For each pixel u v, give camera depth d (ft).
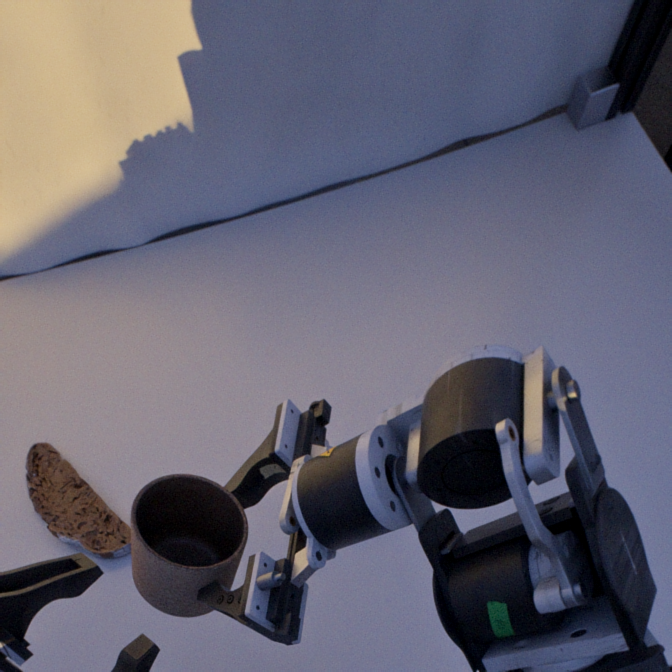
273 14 2.049
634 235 2.472
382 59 2.264
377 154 2.543
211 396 2.299
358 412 2.266
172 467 2.210
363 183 2.590
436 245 2.488
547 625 0.954
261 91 2.214
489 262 2.456
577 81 2.613
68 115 2.091
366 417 2.259
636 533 0.941
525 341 2.342
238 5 2.000
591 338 2.337
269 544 2.110
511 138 2.637
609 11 2.431
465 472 0.892
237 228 2.535
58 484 2.145
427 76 2.363
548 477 0.795
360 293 2.428
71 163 2.215
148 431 2.257
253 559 1.081
